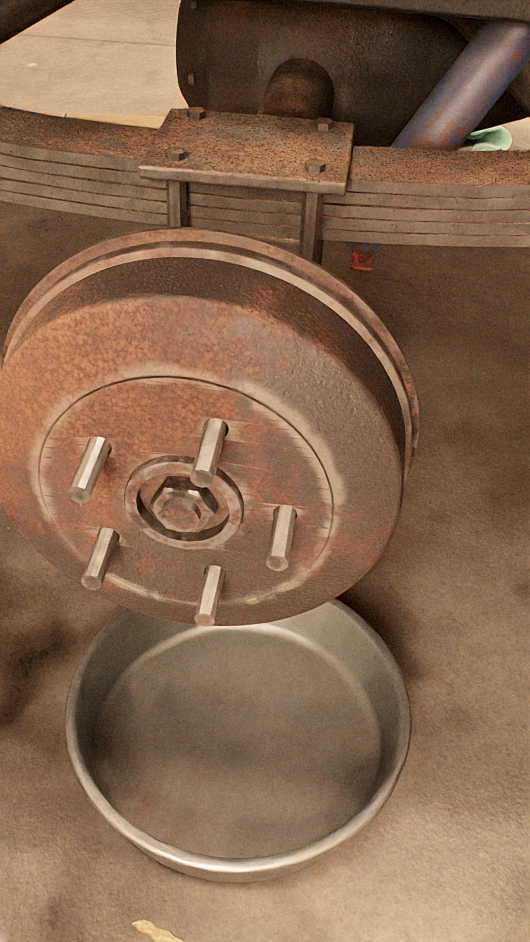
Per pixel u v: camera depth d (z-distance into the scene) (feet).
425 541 3.577
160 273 1.502
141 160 1.961
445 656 3.158
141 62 7.795
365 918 2.479
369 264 5.208
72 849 2.594
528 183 1.946
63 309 1.519
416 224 2.033
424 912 2.497
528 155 2.059
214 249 1.538
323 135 2.101
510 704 3.019
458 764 2.844
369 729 2.911
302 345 1.461
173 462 1.574
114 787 2.729
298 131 2.114
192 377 1.482
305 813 2.690
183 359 1.472
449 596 3.366
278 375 1.478
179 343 1.464
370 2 2.101
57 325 1.500
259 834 2.635
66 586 3.335
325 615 3.058
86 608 3.260
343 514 1.637
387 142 3.523
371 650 2.928
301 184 1.920
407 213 2.019
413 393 1.714
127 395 1.519
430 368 4.477
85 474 1.515
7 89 7.187
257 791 2.737
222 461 1.584
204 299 1.441
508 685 3.076
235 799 2.715
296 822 2.667
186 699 2.973
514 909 2.512
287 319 1.465
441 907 2.509
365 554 1.729
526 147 6.673
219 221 2.090
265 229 2.089
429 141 2.423
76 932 2.424
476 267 5.269
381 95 3.321
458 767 2.836
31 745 2.839
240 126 2.124
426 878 2.569
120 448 1.595
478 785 2.792
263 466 1.579
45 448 1.617
